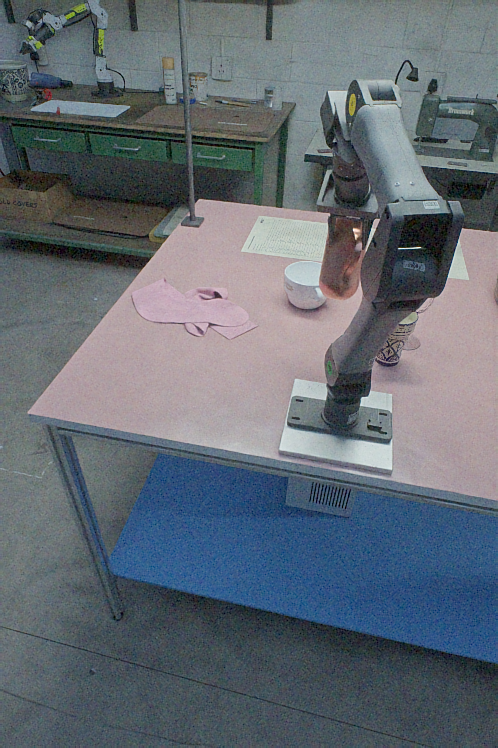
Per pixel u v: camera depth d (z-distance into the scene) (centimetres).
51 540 169.3
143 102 280.7
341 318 118.7
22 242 339.7
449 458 86.1
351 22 263.0
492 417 94.2
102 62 278.5
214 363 104.2
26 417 213.3
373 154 60.2
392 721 132.0
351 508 150.1
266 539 146.7
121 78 307.1
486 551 145.9
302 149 308.9
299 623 150.7
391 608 132.2
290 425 89.0
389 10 256.2
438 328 116.7
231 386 98.8
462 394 99.0
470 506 83.9
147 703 133.4
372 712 133.4
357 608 131.9
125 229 306.2
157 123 245.7
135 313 117.7
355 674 140.4
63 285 297.9
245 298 124.3
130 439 89.9
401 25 259.0
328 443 86.4
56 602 153.3
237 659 142.4
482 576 139.8
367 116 61.8
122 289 296.4
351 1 257.5
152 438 88.4
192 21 279.4
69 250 332.7
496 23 249.7
